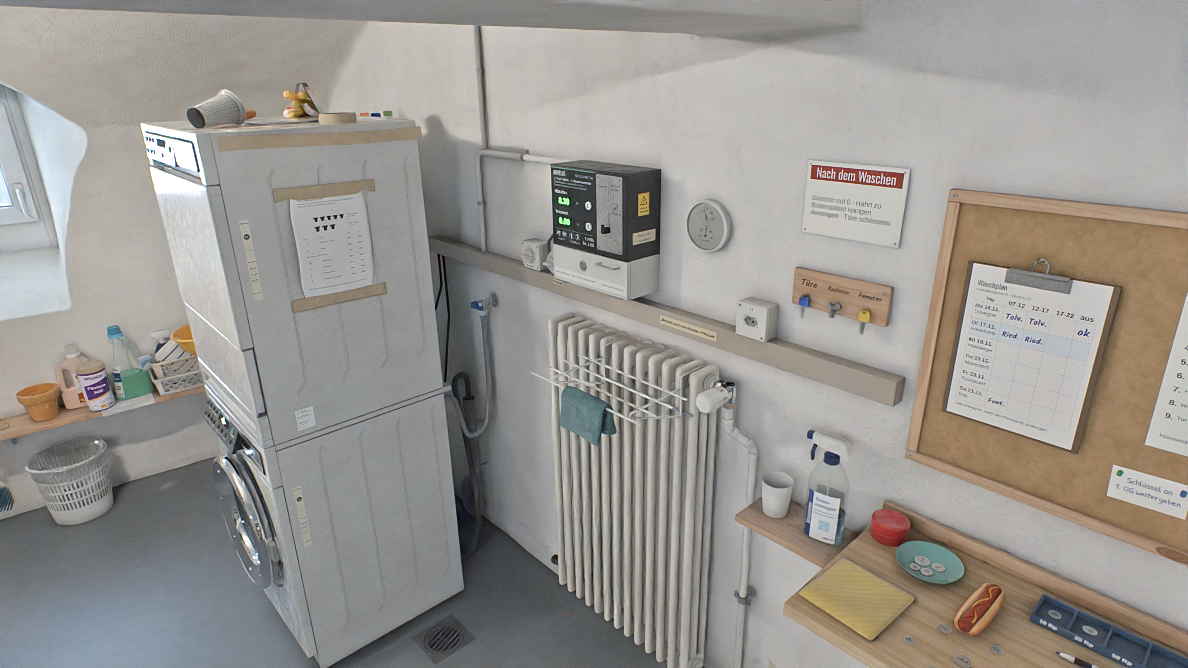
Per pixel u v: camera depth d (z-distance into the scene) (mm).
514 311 2417
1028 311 1179
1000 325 1218
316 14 892
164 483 3274
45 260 3171
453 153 2456
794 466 1670
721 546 1935
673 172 1716
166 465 3379
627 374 1732
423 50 2425
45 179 3055
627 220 1705
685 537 1814
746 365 1700
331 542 2109
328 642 2193
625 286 1768
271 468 1918
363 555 2201
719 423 1818
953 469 1353
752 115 1508
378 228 1955
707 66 1563
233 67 2668
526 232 2246
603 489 2036
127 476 3287
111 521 2998
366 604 2258
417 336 2133
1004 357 1226
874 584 1288
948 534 1397
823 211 1436
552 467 2488
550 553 2655
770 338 1589
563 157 2016
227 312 1778
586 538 2177
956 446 1344
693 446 1711
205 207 1673
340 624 2207
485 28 2135
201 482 3278
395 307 2056
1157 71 997
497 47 2116
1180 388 1058
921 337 1355
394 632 2379
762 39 1437
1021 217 1160
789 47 1403
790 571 1767
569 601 2508
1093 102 1060
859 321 1446
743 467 1796
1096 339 1115
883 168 1320
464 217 2509
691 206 1673
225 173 1653
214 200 1651
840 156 1384
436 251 2640
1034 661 1129
